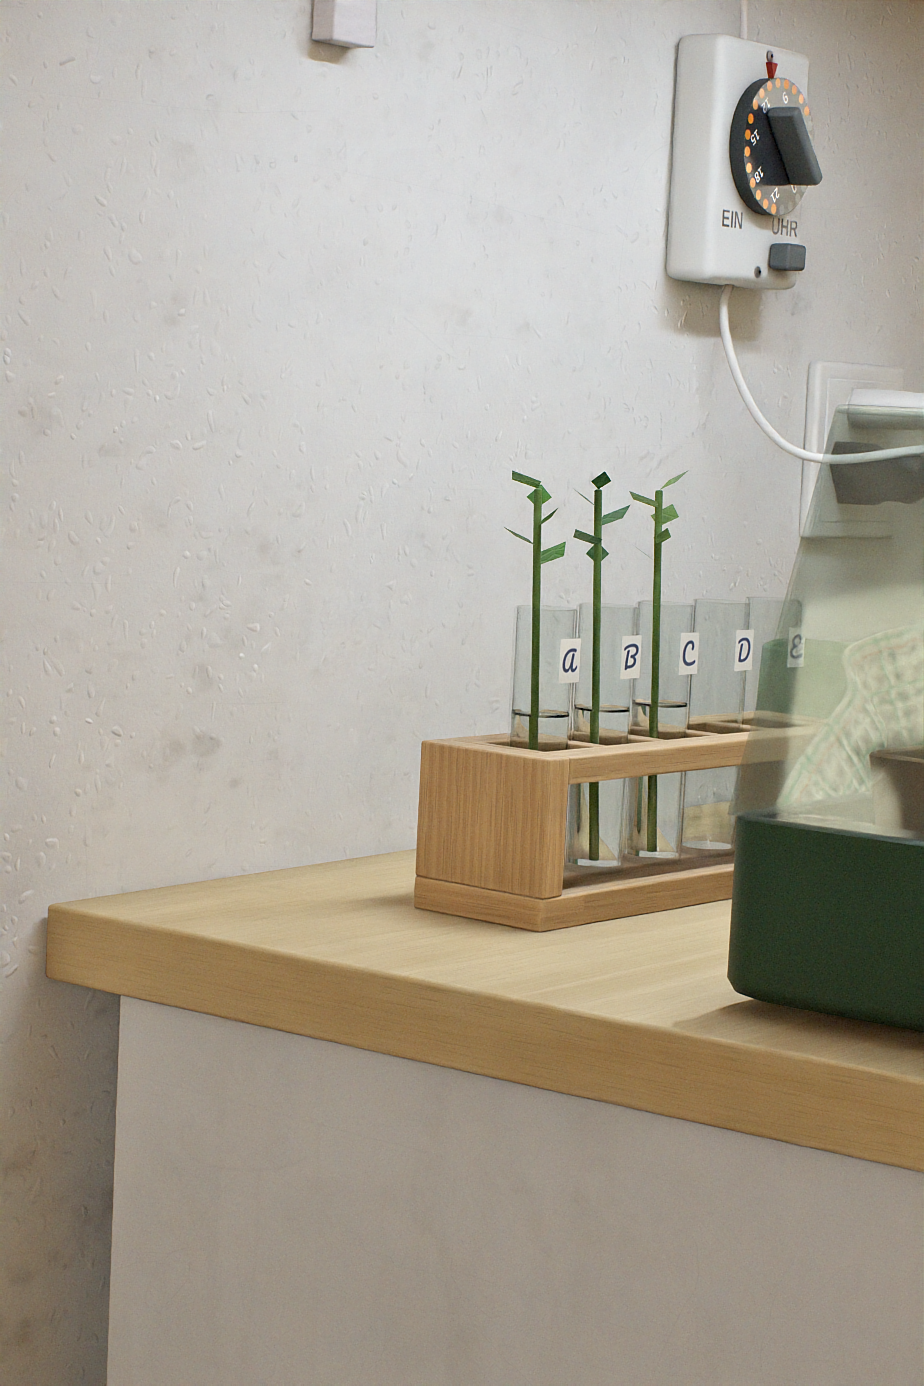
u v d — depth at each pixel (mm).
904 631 1214
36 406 1016
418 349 1185
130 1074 1028
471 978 946
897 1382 848
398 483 1184
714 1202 883
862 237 1464
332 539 1154
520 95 1223
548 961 981
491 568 1240
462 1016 932
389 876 1138
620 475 1312
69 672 1043
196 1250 1014
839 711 1168
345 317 1146
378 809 1195
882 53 1462
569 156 1255
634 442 1318
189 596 1090
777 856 899
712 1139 883
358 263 1149
